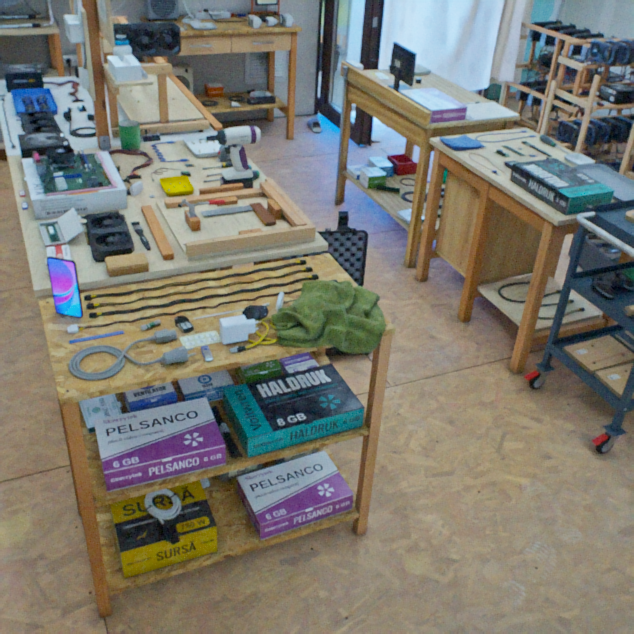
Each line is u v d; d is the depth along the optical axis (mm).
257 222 2259
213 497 2240
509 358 3119
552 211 2677
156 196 2411
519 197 2786
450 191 3345
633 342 2912
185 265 2032
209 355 1699
